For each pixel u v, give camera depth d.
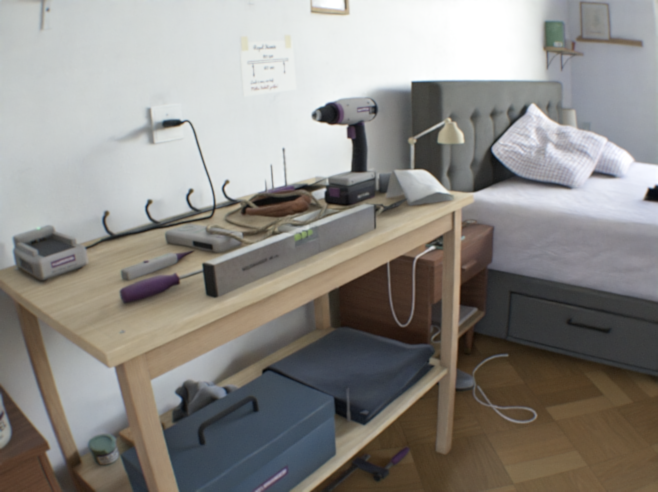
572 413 1.690
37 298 0.796
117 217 1.188
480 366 2.045
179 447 0.945
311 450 1.067
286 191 1.290
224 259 0.777
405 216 1.158
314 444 1.071
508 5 2.867
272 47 1.465
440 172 2.089
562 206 1.957
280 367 1.423
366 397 1.278
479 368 2.032
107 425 1.239
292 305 0.915
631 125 3.835
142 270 0.872
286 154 1.589
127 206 1.205
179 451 0.933
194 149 1.328
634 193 2.155
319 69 1.729
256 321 0.853
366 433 1.211
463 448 1.584
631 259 1.749
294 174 1.630
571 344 1.932
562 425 1.635
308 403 1.078
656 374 1.731
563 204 1.981
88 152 1.099
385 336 1.841
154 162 1.242
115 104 1.128
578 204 1.978
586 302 1.852
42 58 0.958
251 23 1.389
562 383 1.874
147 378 0.694
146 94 1.187
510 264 2.058
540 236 1.954
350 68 1.851
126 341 0.647
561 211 1.914
